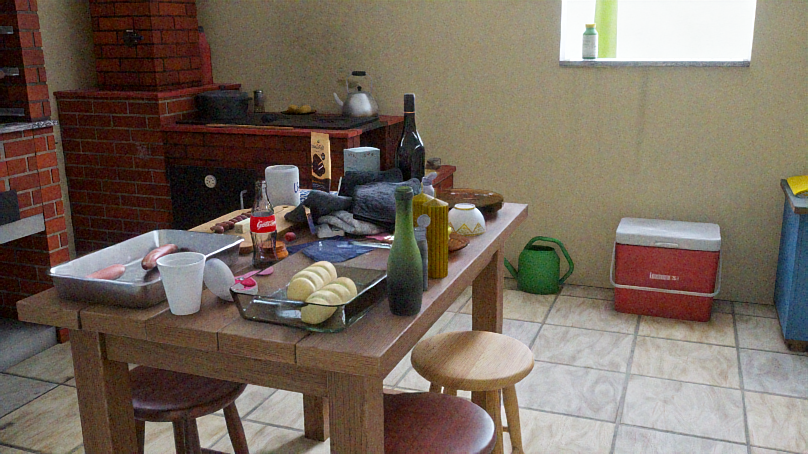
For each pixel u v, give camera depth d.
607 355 2.888
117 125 3.619
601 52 5.400
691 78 3.283
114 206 3.748
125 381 1.441
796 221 2.843
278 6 3.910
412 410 1.552
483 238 1.696
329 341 1.143
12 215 2.779
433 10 3.622
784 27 3.110
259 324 1.213
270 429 2.382
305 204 1.746
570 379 2.695
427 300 1.311
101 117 3.640
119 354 1.374
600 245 3.601
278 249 1.550
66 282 1.323
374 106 3.722
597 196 3.551
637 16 5.892
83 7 3.837
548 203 3.644
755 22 3.143
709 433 2.323
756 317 3.244
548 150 3.583
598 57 5.419
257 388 2.658
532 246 3.629
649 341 3.011
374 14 3.733
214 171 3.459
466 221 1.714
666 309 3.235
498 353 1.820
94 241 3.851
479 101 3.647
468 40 3.595
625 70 3.373
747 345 2.961
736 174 3.310
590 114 3.473
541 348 2.958
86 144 3.715
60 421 2.449
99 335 1.366
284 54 3.964
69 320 1.294
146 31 3.549
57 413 2.501
